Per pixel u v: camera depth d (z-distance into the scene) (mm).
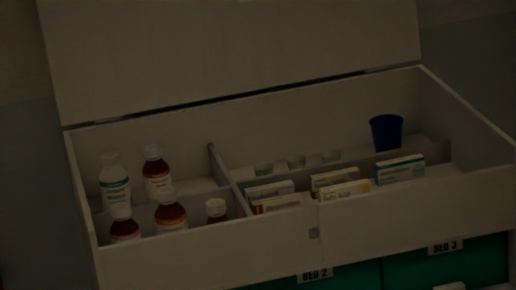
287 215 2105
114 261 2068
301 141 2595
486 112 2771
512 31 2699
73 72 2449
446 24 2657
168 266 2096
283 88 2635
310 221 2320
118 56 2458
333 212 2123
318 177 2392
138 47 2461
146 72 2480
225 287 2138
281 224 2110
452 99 2412
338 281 2218
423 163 2428
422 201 2154
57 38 2422
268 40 2512
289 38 2520
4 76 2487
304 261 2152
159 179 2409
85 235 2320
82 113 2478
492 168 2164
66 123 2478
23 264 2674
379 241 2169
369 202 2131
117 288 2092
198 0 2457
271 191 2377
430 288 2270
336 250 2157
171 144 2532
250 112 2541
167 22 2458
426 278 2258
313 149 2610
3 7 2427
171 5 2449
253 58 2517
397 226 2164
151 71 2481
